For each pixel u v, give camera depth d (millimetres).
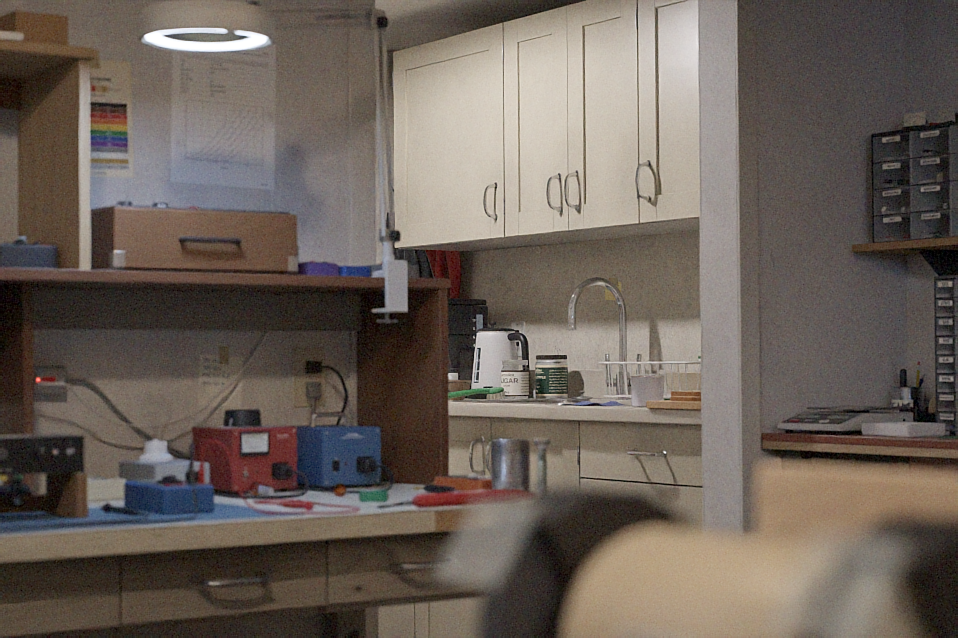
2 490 2842
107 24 3317
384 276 3274
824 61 4357
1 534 2471
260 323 3445
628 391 5386
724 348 4216
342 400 3580
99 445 3290
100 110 3305
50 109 3066
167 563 2663
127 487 2871
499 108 5537
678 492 4474
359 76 3608
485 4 5768
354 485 3396
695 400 4395
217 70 3440
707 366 4263
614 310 5589
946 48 4405
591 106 5183
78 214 2965
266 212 3164
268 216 3155
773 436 4168
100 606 2603
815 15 4343
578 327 5734
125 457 3318
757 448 4194
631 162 5024
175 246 3057
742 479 4166
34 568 2549
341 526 2752
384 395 3498
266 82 3499
